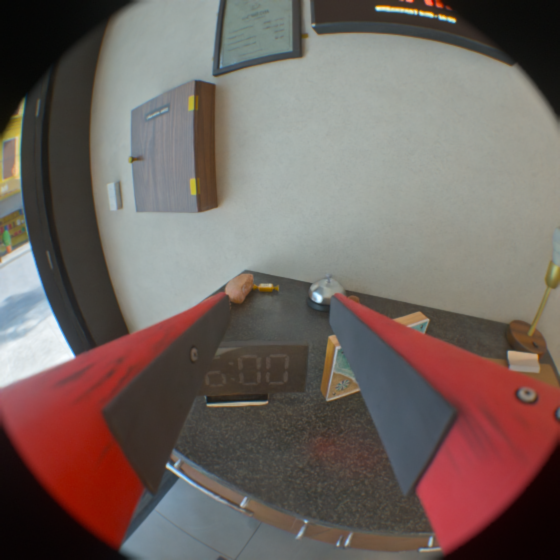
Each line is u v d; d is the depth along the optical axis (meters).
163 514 0.664
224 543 0.583
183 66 0.477
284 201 0.557
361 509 0.160
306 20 0.316
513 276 0.378
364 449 0.232
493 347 0.356
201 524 0.664
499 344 0.360
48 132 0.543
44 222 0.697
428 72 0.289
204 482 0.464
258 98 0.463
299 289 0.584
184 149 0.510
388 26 0.240
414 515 0.137
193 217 0.694
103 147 0.762
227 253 0.695
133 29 0.431
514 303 0.395
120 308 1.241
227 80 0.463
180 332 0.052
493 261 0.395
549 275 0.267
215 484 0.390
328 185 0.498
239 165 0.562
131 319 1.218
